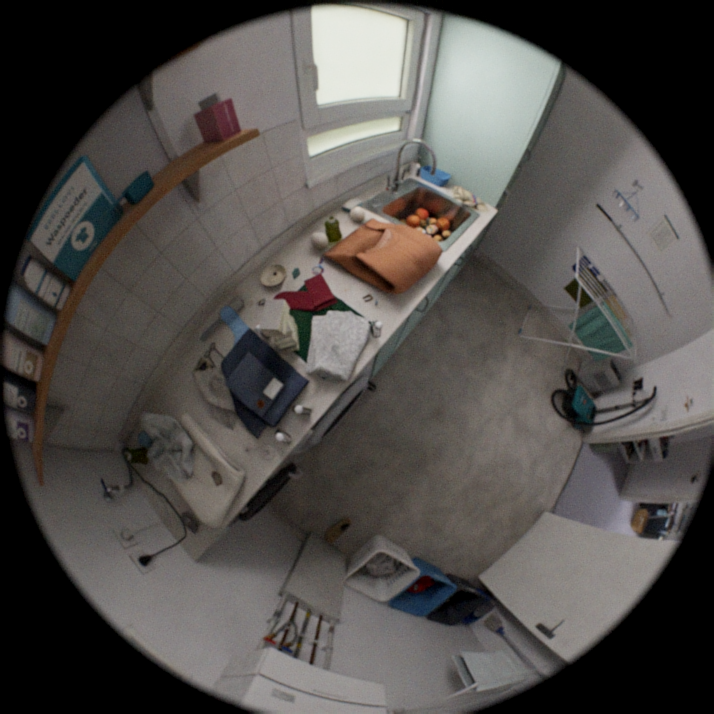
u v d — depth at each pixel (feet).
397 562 3.827
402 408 5.192
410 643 1.811
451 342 5.663
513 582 2.806
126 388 1.690
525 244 4.769
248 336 2.228
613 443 4.017
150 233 1.104
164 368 2.179
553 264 4.476
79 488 0.669
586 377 5.037
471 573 3.919
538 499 4.473
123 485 1.379
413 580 3.258
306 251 2.722
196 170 0.716
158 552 1.152
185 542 1.637
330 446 4.926
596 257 3.105
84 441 1.092
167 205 1.068
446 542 4.267
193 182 0.980
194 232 1.532
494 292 6.175
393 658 1.308
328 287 2.534
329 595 2.438
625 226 1.729
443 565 4.058
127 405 1.786
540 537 3.559
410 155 3.077
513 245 5.122
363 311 2.485
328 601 2.265
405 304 2.523
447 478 4.749
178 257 1.559
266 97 0.827
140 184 0.507
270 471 2.006
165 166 0.749
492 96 1.148
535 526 4.089
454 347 5.628
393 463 4.849
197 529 1.692
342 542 4.280
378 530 4.390
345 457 4.867
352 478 4.739
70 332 0.698
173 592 0.841
